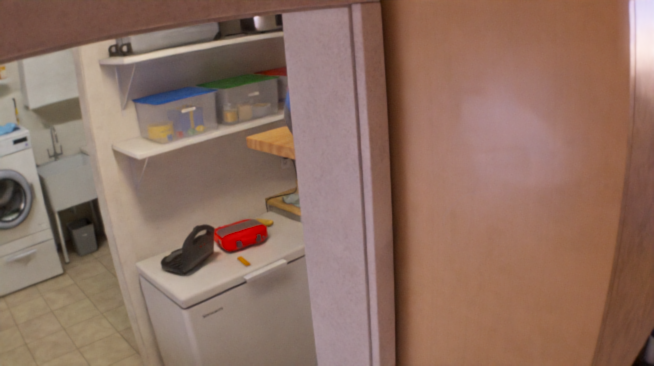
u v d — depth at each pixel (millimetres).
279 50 3144
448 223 693
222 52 2885
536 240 599
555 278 592
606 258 534
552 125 544
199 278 2493
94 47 2363
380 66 674
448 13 598
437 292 742
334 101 704
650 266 714
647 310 794
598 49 477
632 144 500
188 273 2545
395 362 855
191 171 2913
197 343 2424
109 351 3312
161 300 2534
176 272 2561
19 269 4090
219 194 3070
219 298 2465
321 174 767
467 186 654
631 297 655
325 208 782
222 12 507
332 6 621
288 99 1019
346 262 783
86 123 2496
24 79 4248
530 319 634
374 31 654
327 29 673
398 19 654
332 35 670
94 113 2442
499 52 565
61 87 4473
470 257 681
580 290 569
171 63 2690
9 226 3930
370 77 665
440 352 771
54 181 4362
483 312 689
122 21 439
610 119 491
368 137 686
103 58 2425
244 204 3206
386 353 813
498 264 650
